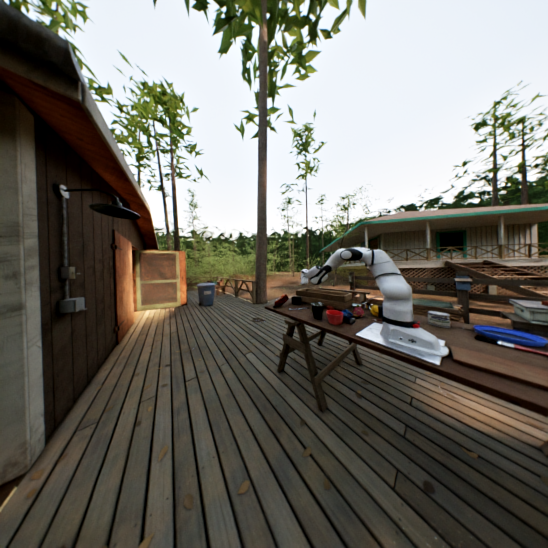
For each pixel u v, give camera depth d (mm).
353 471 608
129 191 1855
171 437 747
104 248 1473
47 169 795
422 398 940
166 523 491
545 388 383
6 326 593
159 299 3363
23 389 614
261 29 3544
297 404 915
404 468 614
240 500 537
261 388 1044
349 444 702
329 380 1106
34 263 678
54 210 835
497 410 853
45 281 758
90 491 567
